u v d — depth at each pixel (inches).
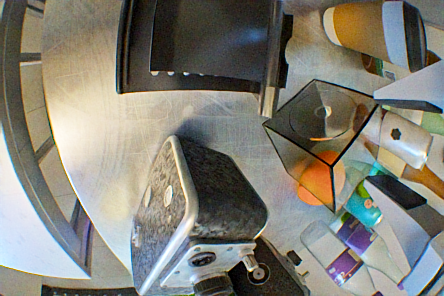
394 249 11.42
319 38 5.35
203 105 4.98
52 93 2.99
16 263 4.00
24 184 3.89
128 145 4.60
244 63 2.45
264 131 6.24
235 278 7.13
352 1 4.95
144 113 4.42
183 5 2.71
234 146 6.02
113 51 3.36
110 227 5.46
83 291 50.81
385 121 6.21
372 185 2.32
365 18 3.11
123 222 5.60
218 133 5.57
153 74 4.06
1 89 2.23
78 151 3.99
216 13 2.39
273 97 2.36
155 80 4.03
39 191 5.06
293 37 4.98
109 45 3.24
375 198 2.17
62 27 2.33
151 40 3.63
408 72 4.25
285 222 10.06
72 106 3.44
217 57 2.69
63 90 3.14
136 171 5.02
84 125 3.81
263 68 2.30
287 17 4.10
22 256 4.26
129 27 2.91
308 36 5.15
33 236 4.49
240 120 5.67
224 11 2.30
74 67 3.04
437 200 6.83
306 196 8.48
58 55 2.65
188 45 2.96
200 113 5.05
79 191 4.43
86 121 3.79
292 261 6.49
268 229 9.57
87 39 2.88
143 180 5.24
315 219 12.26
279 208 8.94
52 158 29.28
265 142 6.48
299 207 9.93
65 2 1.97
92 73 3.36
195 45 2.87
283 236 11.02
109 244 5.77
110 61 3.44
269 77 2.26
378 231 14.28
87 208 4.77
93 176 4.48
